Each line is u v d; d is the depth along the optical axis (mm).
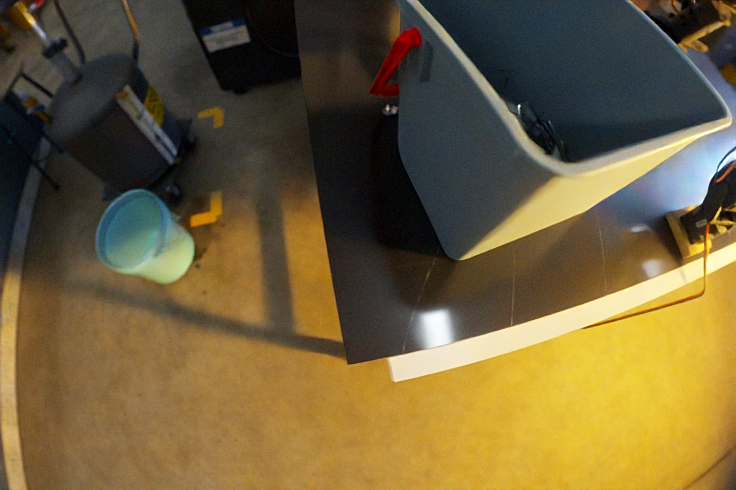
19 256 1196
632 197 466
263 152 1415
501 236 341
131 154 998
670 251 431
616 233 441
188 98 1558
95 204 1331
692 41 396
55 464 884
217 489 928
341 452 997
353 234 438
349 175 470
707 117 230
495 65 477
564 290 411
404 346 387
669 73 256
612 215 452
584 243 435
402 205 453
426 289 412
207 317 1155
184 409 1029
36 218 1308
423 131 340
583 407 1033
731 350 1066
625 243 436
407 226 442
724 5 265
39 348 1067
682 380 1039
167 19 1895
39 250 1241
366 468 977
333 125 503
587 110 397
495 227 287
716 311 1142
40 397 986
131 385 1046
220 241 1264
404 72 327
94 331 1114
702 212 382
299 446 1001
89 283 1188
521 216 265
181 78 1623
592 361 1094
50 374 1029
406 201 455
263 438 1006
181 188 1353
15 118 1179
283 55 1294
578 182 218
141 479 914
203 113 1511
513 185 216
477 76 194
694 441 932
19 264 1189
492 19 404
